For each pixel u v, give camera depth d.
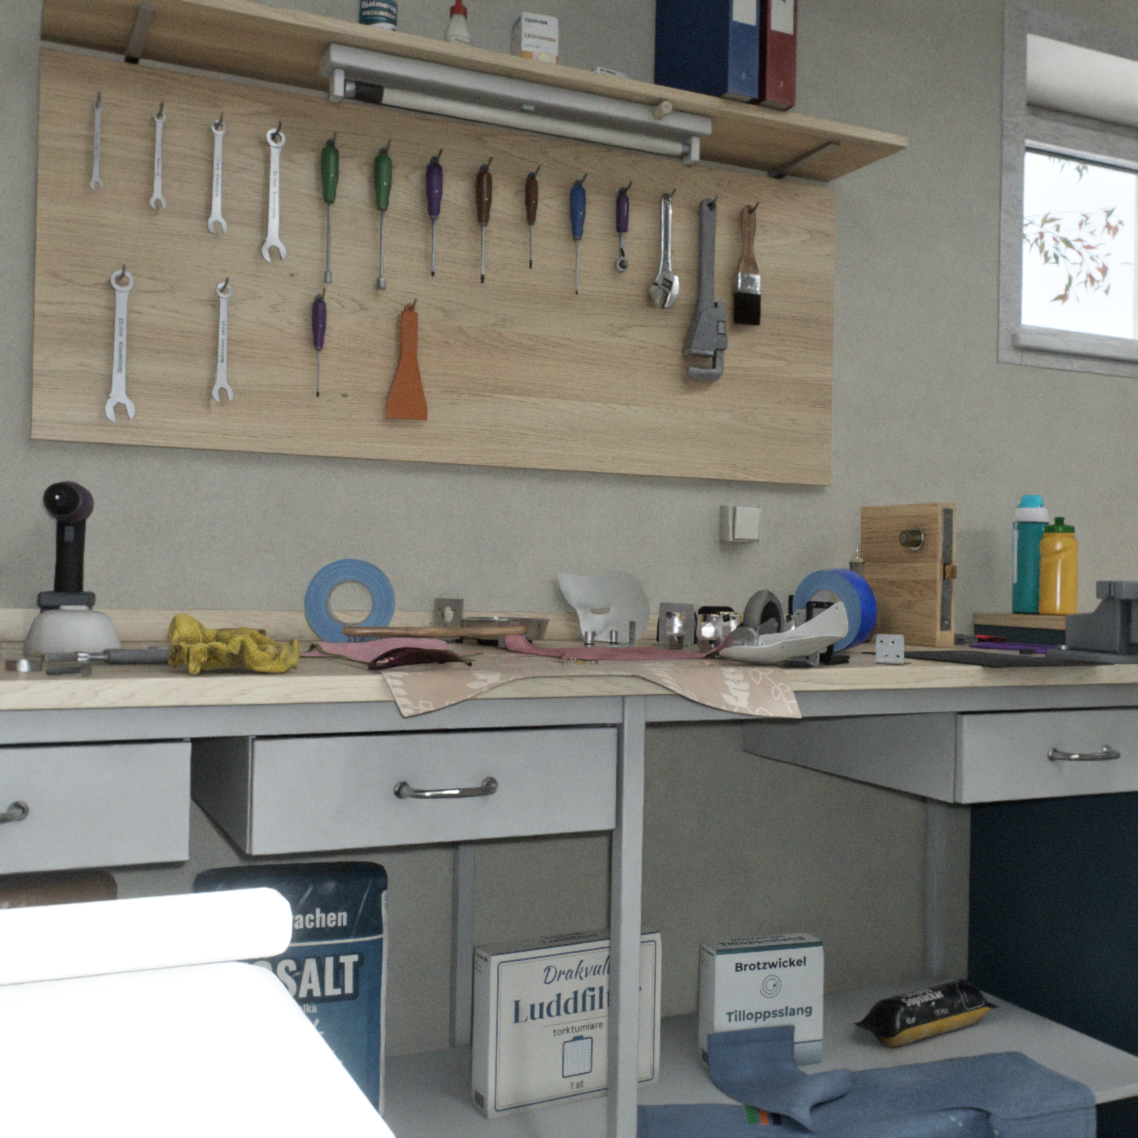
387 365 2.112
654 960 1.997
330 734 1.905
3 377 1.895
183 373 1.975
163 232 1.962
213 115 1.993
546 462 2.234
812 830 2.509
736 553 2.434
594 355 2.273
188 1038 0.212
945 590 2.289
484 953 1.878
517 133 2.210
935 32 2.636
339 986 1.740
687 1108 1.909
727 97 2.145
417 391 2.109
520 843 2.247
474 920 2.210
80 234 1.911
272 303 2.032
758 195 2.419
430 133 2.143
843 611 1.729
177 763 1.394
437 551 2.181
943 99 2.645
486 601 2.219
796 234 2.455
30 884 1.619
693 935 2.395
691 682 1.567
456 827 1.530
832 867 2.530
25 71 1.907
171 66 1.995
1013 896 2.556
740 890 2.439
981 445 2.690
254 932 0.253
